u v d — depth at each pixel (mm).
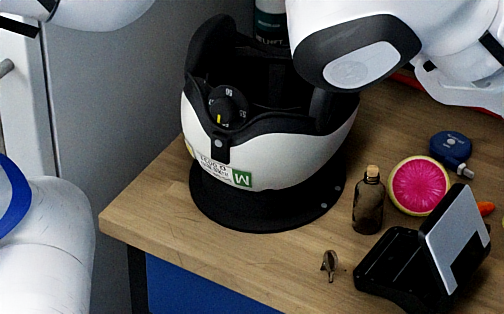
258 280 1427
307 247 1473
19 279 1054
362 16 962
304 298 1405
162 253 1488
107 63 1523
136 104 1632
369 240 1485
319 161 1444
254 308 1473
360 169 1593
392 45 970
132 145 1664
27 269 1064
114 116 1589
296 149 1397
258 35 1665
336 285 1423
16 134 1460
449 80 1113
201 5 1703
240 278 1433
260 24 1649
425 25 969
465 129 1665
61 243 1101
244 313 1490
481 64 1010
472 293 1415
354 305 1397
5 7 910
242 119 1377
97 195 1623
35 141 1447
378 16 958
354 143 1636
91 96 1516
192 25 1700
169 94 1711
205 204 1522
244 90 1577
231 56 1534
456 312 1390
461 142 1613
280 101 1591
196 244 1475
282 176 1422
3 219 1053
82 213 1155
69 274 1082
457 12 963
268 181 1428
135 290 1625
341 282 1427
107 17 924
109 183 1643
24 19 1327
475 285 1425
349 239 1486
